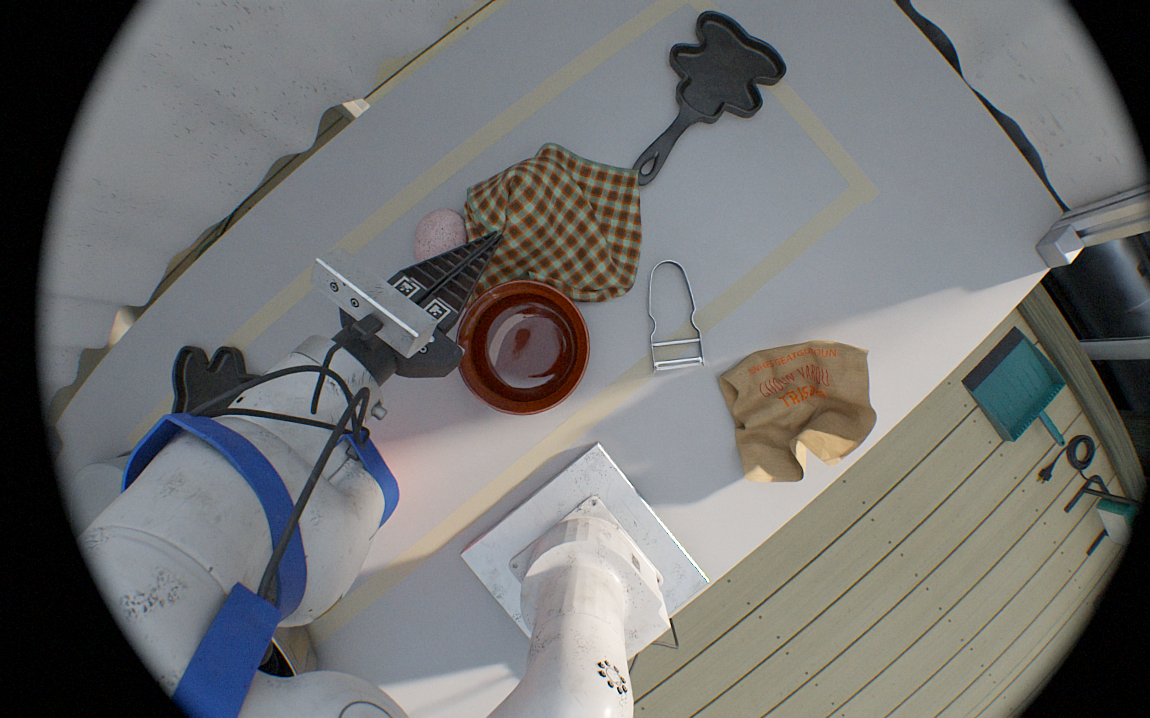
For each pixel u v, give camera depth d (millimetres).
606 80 598
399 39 569
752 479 536
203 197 536
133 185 445
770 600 1246
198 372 574
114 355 580
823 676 1233
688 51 591
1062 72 477
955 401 1274
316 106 578
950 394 1276
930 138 594
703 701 1230
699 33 586
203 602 149
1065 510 1247
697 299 583
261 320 582
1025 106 562
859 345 579
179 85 404
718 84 593
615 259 576
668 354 579
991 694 1223
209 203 550
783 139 594
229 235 588
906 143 594
